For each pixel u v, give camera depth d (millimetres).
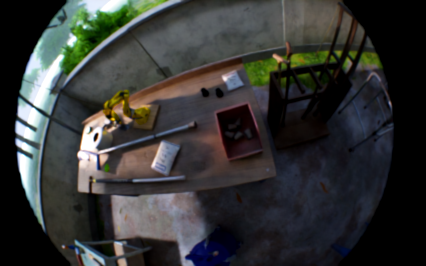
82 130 1958
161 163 733
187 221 1361
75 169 1658
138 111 844
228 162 662
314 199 1053
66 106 1664
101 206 1756
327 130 1191
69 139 1663
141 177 775
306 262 791
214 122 755
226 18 1236
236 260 1060
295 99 1158
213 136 730
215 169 669
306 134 1264
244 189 1321
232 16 1214
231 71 841
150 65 1688
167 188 706
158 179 708
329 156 1134
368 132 979
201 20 1243
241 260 1046
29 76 5420
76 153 1751
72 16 5307
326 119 1166
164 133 790
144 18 1093
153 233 1404
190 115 816
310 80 1467
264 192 1251
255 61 1806
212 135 734
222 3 1072
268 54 1689
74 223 1258
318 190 1068
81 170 1000
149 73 1805
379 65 1003
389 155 694
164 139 814
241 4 1078
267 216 1156
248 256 1045
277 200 1183
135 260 1147
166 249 1290
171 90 934
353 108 1151
